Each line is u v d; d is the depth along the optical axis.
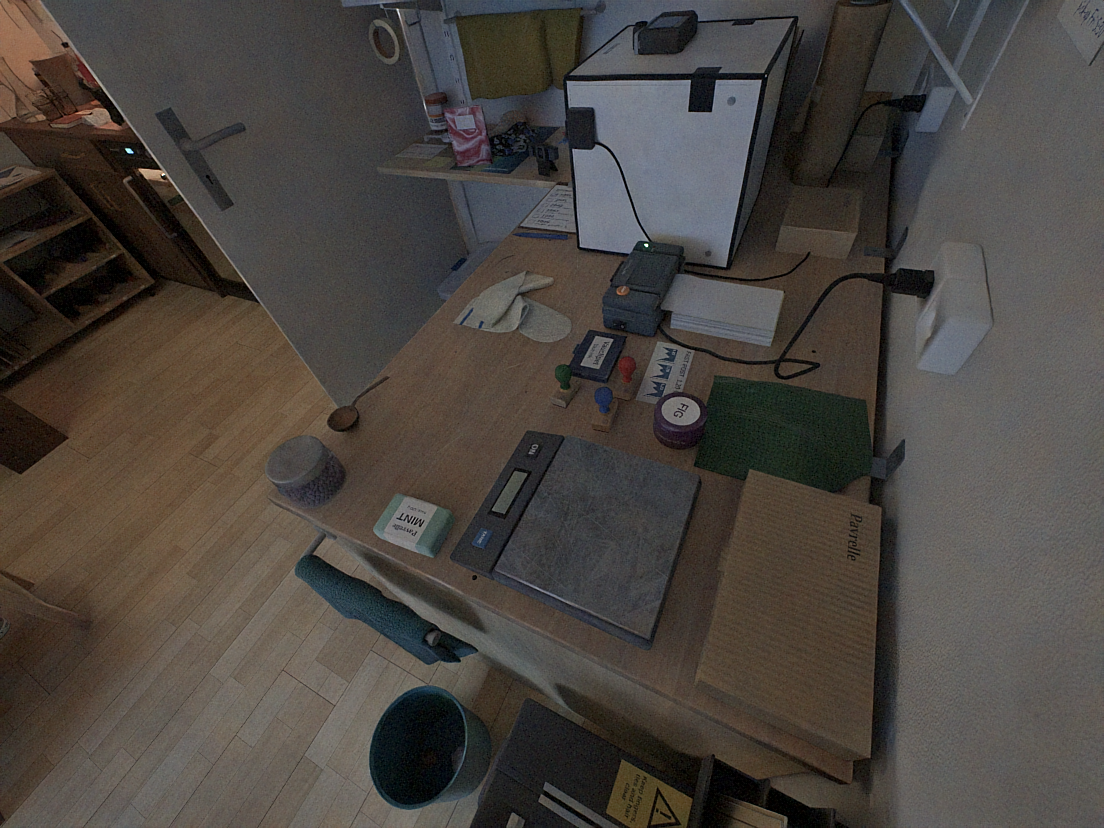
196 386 2.155
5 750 1.245
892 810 0.340
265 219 1.263
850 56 0.813
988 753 0.263
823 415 0.607
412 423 0.693
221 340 2.373
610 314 0.744
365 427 0.700
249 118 1.163
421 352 0.798
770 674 0.393
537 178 1.287
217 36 1.060
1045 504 0.275
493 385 0.724
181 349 2.366
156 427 2.006
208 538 1.602
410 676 1.237
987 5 0.685
